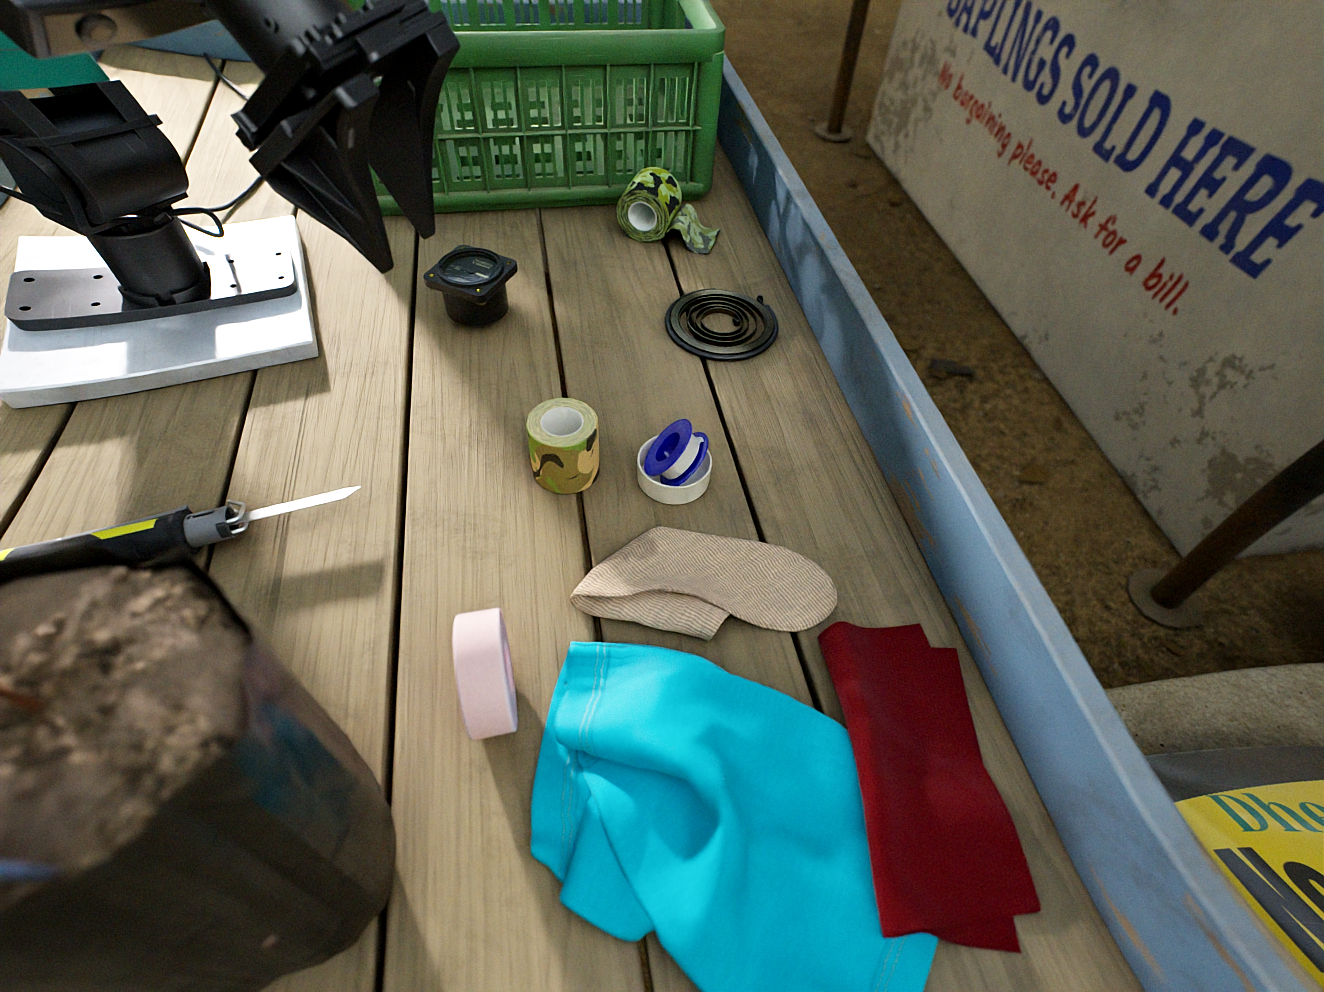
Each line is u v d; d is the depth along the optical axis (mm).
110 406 578
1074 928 376
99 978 238
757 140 770
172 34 964
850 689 430
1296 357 1258
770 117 2749
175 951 253
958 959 364
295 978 347
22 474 530
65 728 221
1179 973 340
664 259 744
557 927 365
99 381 571
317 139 384
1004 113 1888
